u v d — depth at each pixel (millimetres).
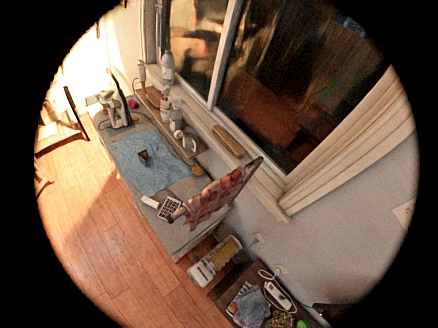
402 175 361
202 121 947
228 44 697
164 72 972
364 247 527
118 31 1318
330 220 597
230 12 587
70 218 1479
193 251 1639
